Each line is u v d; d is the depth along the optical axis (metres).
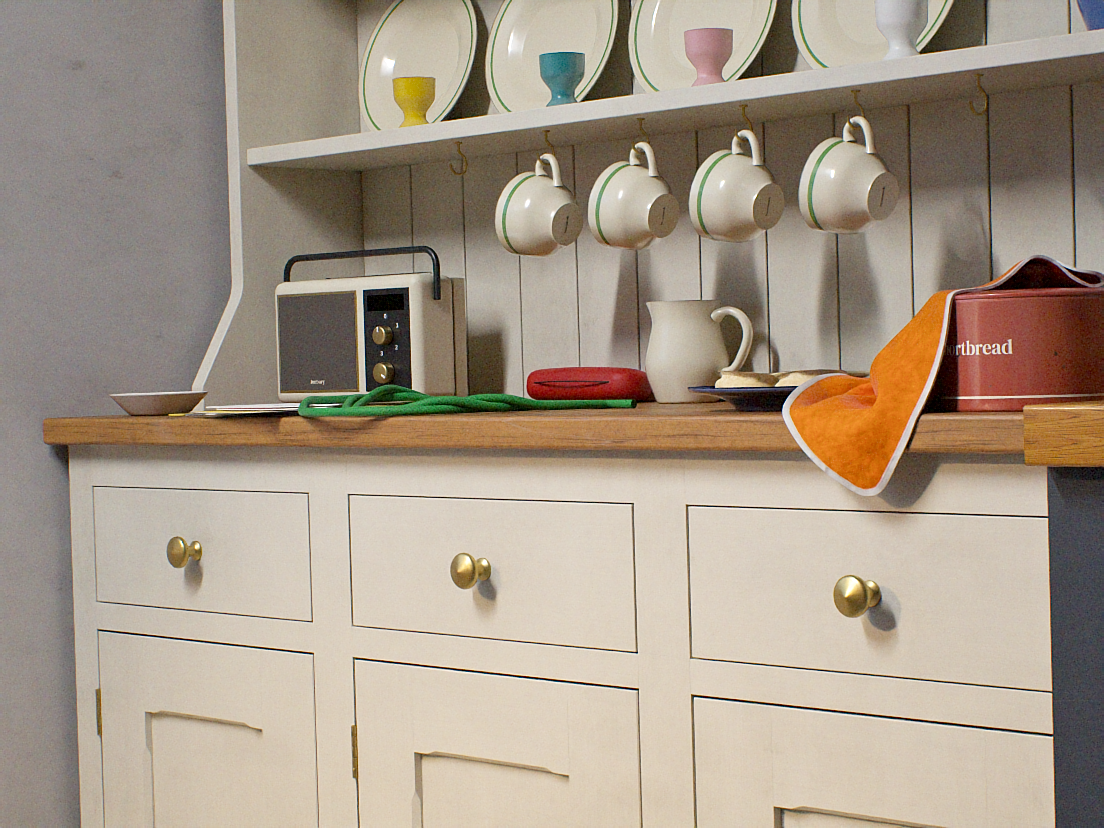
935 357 1.739
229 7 2.729
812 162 2.120
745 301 2.426
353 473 2.244
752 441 1.850
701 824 1.938
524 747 2.088
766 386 1.964
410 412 2.159
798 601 1.855
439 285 2.580
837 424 1.776
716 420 1.877
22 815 2.577
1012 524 1.707
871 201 2.102
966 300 1.729
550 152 2.623
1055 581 1.516
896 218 2.283
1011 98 2.183
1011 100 2.183
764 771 1.887
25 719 2.580
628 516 1.985
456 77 2.673
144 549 2.499
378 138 2.565
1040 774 1.698
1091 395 1.706
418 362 2.570
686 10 2.445
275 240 2.766
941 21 2.180
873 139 2.118
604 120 2.336
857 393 1.856
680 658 1.948
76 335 2.629
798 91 2.141
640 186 2.297
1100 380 1.710
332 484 2.268
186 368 2.736
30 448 2.586
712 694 1.924
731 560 1.904
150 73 2.701
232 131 2.734
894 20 2.092
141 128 2.692
